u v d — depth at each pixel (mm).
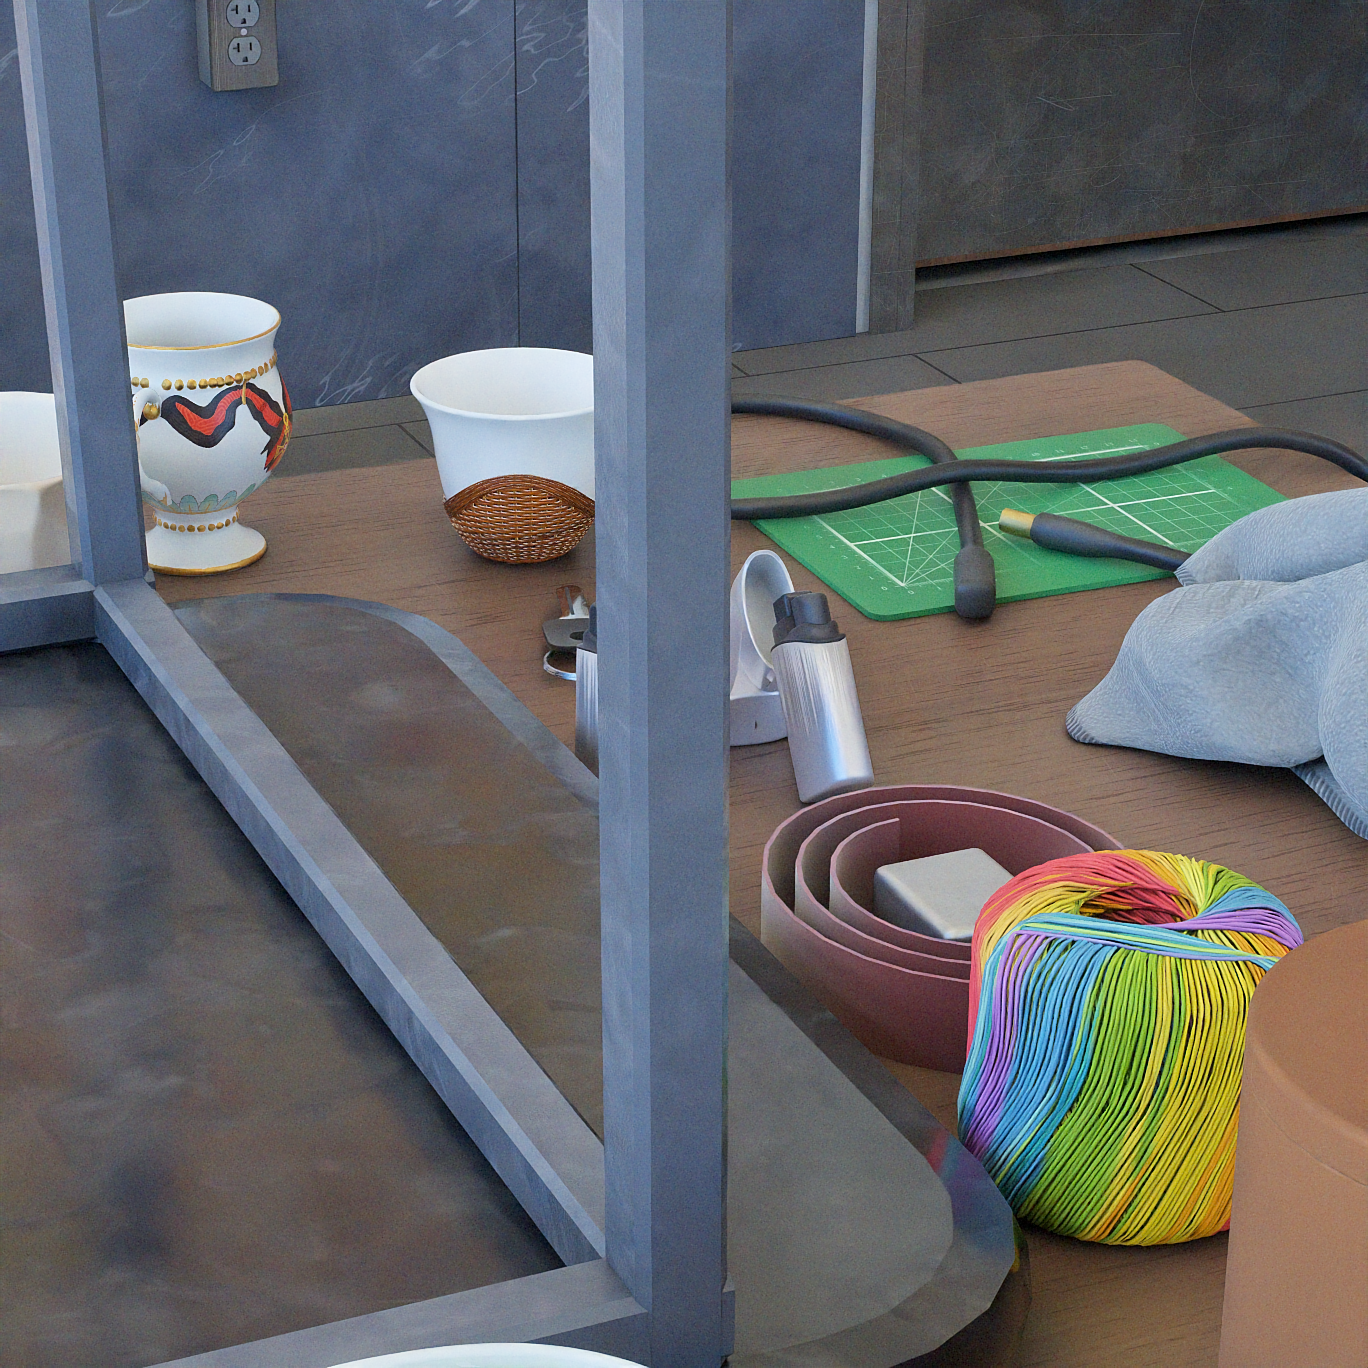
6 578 971
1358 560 992
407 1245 689
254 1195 706
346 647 976
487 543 1109
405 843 859
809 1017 779
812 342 3836
